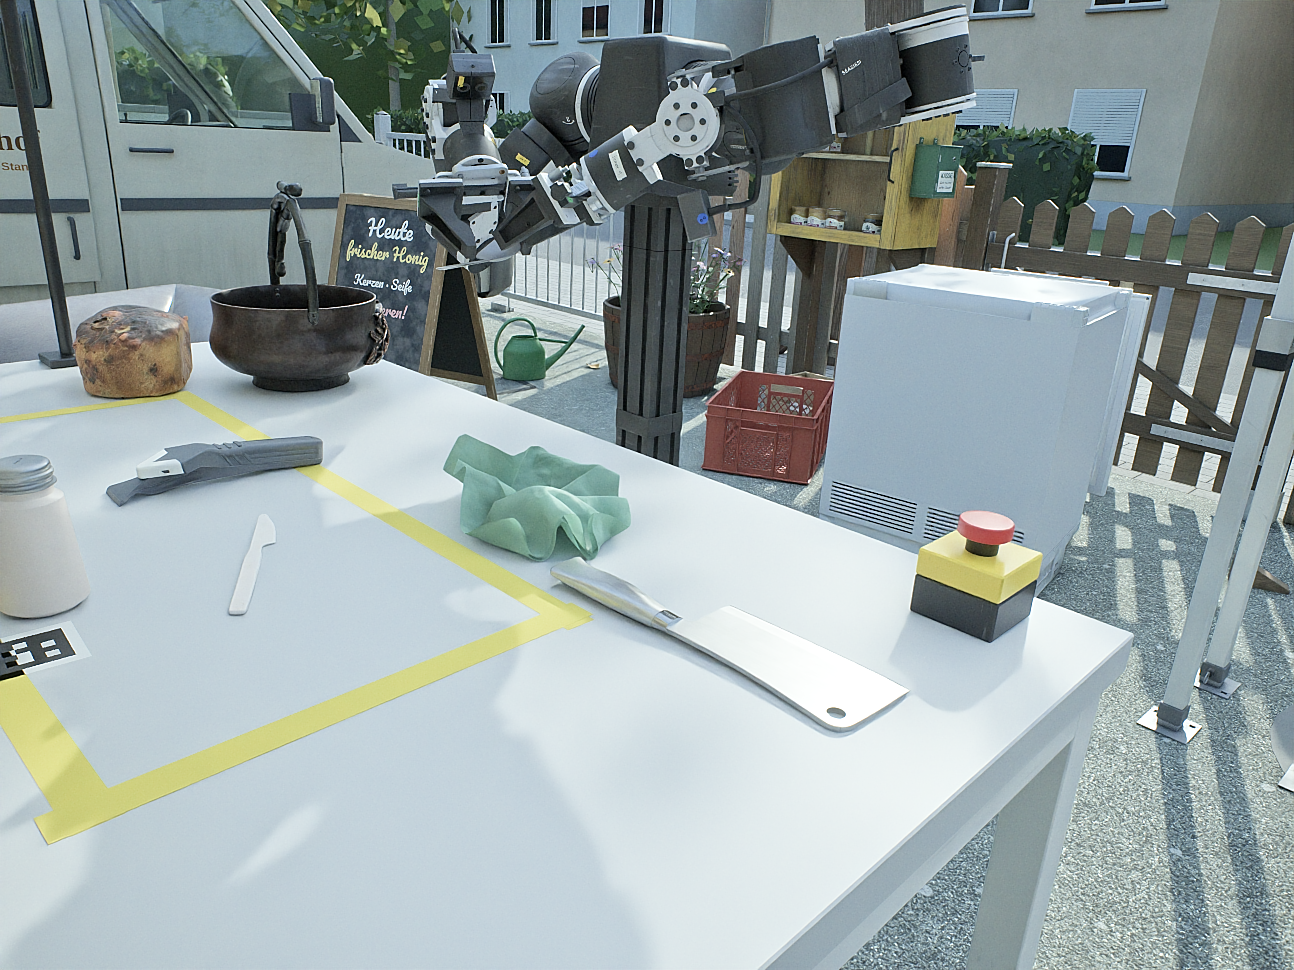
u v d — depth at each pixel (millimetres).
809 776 530
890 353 2448
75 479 905
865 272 5129
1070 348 2175
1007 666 655
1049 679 642
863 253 4160
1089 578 2718
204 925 412
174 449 898
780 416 3301
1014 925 781
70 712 554
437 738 547
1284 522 3222
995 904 790
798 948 426
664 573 770
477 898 434
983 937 806
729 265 4738
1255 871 1613
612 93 1058
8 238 3587
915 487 2499
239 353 1173
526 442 1080
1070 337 2169
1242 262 3107
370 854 457
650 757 540
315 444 965
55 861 443
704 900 440
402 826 477
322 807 487
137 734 537
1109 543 2975
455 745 541
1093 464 2938
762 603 728
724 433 3377
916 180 3552
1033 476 2300
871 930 515
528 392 4377
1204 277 3169
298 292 1345
